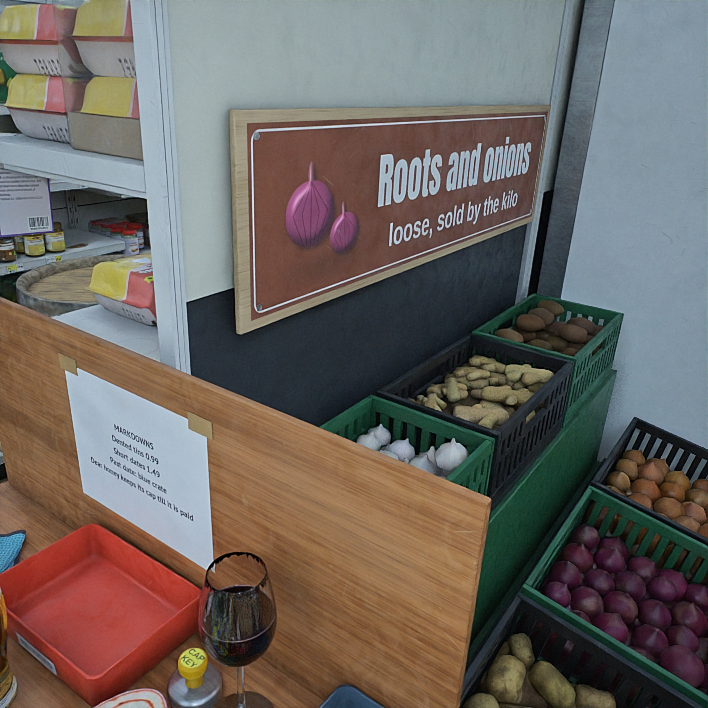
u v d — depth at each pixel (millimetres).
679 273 1608
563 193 1714
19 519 1037
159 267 747
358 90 945
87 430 894
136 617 858
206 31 700
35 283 2260
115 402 828
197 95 713
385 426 1163
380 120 979
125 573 927
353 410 1114
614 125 1592
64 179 812
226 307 854
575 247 1739
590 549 1394
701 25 1429
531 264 1772
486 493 1085
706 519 1547
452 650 608
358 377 1188
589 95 1605
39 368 923
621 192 1630
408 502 584
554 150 1692
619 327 1669
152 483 835
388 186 1046
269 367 963
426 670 638
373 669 686
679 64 1475
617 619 1182
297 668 770
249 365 924
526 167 1514
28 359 934
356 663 700
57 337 865
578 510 1333
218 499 759
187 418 746
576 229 1723
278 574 735
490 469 1090
